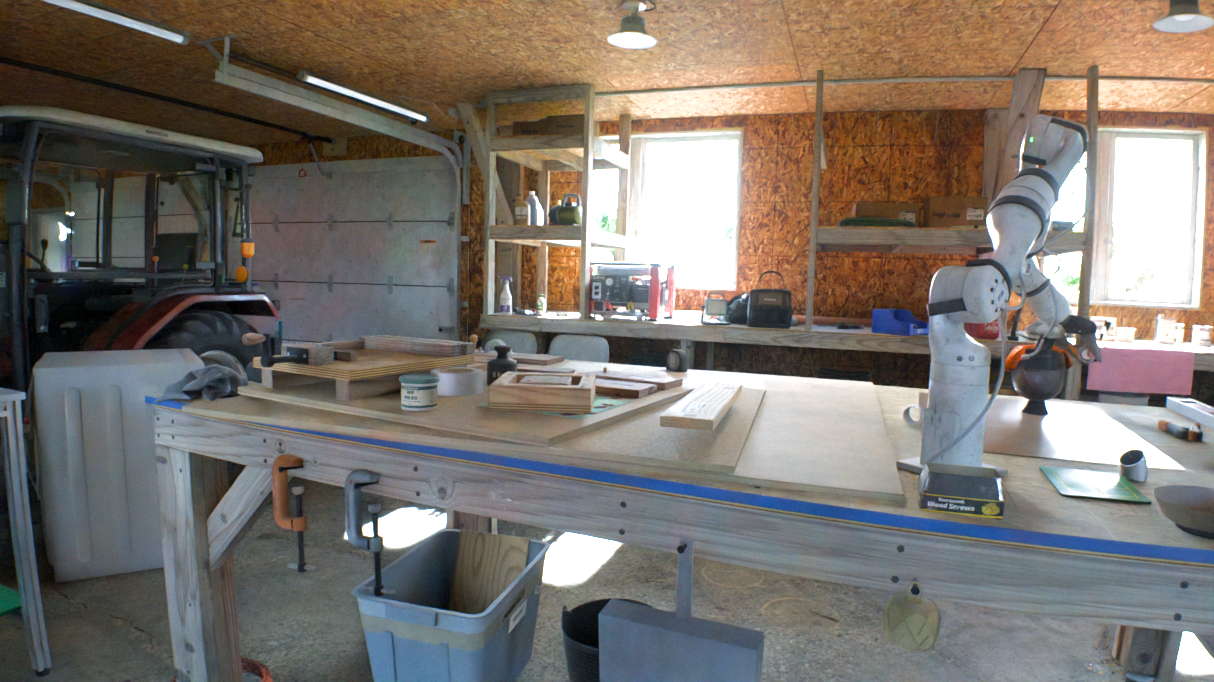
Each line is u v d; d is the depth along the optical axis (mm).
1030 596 850
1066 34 3122
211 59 3942
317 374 1397
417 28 3499
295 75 4026
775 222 5148
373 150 6267
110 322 3628
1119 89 3876
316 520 3406
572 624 2121
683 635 975
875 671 2187
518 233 4693
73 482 2494
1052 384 1612
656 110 5114
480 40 3680
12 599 1855
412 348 1679
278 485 1321
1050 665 2185
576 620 2140
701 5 3121
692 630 981
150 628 2223
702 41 3604
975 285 1032
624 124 5266
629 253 5651
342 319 6451
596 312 4671
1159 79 3564
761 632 973
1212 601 760
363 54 3924
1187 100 3914
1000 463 1174
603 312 4655
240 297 4061
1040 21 3004
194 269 4246
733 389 1460
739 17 3247
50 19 3106
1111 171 4475
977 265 1056
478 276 6001
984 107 4568
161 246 4419
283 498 1324
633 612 1029
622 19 3039
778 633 2444
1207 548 752
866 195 4926
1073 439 1369
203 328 3884
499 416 1274
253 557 2903
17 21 3074
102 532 2567
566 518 1117
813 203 4054
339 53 3897
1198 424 1437
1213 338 4239
